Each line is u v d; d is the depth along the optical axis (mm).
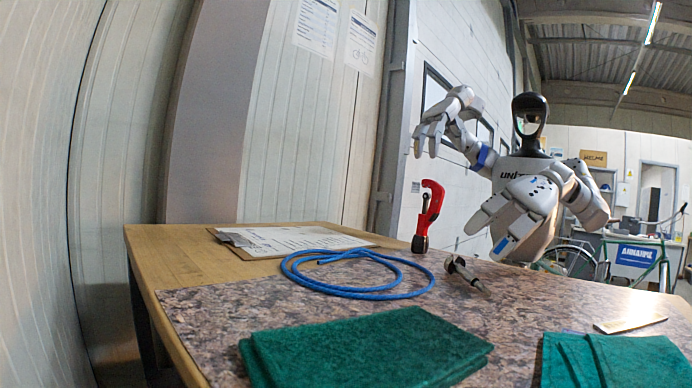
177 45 629
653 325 191
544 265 1582
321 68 1026
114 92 528
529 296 350
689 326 148
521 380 164
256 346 177
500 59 2896
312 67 993
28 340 123
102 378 508
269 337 190
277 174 945
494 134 2731
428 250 630
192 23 579
